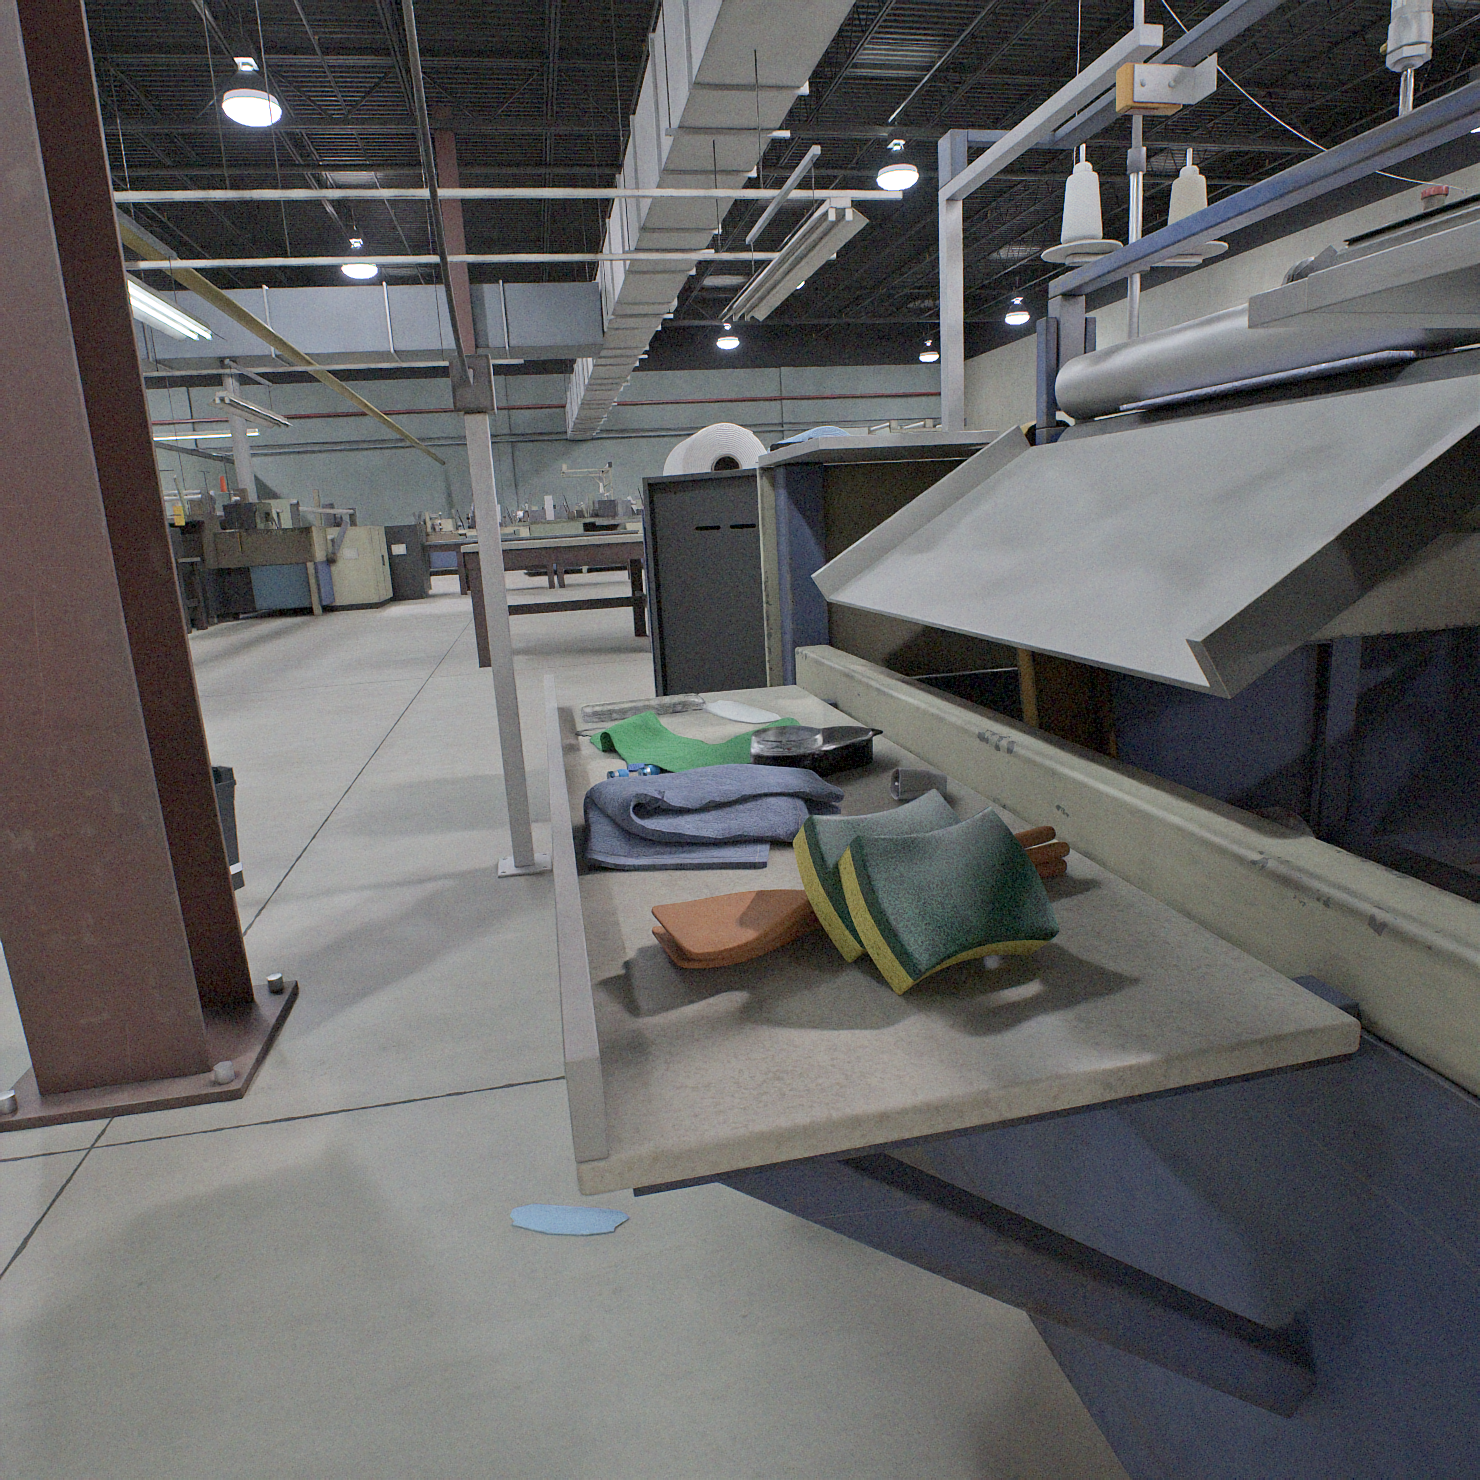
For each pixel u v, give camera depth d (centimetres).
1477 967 37.4
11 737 133.4
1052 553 77.6
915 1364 93.1
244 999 171.1
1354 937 43.4
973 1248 41.6
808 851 47.7
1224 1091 53.2
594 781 82.9
